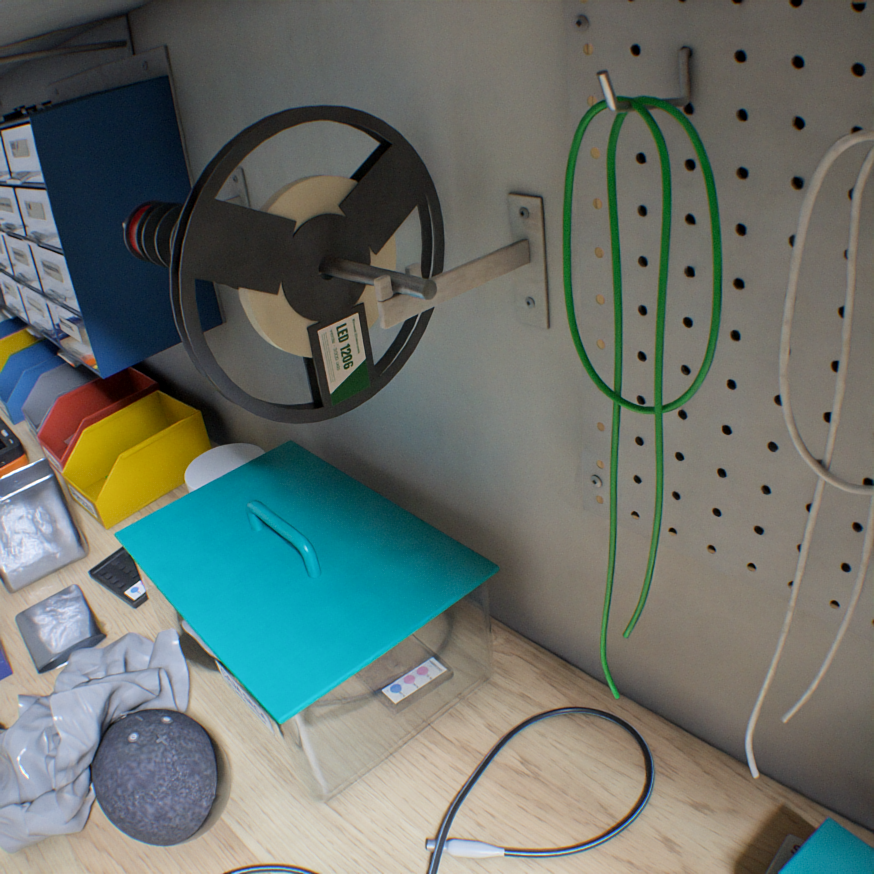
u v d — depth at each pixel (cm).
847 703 38.2
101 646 65.0
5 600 71.9
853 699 37.7
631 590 48.9
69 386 107.1
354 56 45.0
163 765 43.9
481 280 40.0
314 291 40.2
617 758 49.4
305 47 47.9
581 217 35.9
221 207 34.7
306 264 39.2
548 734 52.2
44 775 48.5
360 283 42.2
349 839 46.6
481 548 60.2
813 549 33.8
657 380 30.8
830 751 40.6
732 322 32.2
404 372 57.2
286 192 37.0
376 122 39.0
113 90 59.6
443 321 51.0
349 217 40.1
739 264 30.5
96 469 88.7
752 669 43.3
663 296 28.8
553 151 37.7
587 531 49.7
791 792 44.0
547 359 45.3
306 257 39.1
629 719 52.1
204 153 64.8
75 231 62.2
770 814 42.9
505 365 48.4
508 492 54.3
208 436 96.3
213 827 48.1
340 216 39.6
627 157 32.2
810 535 28.6
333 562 54.0
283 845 46.6
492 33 36.5
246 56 53.3
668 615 47.2
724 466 36.1
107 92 59.3
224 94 58.0
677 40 27.3
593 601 52.5
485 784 49.3
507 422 50.8
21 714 55.1
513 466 52.5
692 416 36.3
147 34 63.0
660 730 50.8
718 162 28.9
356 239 40.9
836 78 23.1
